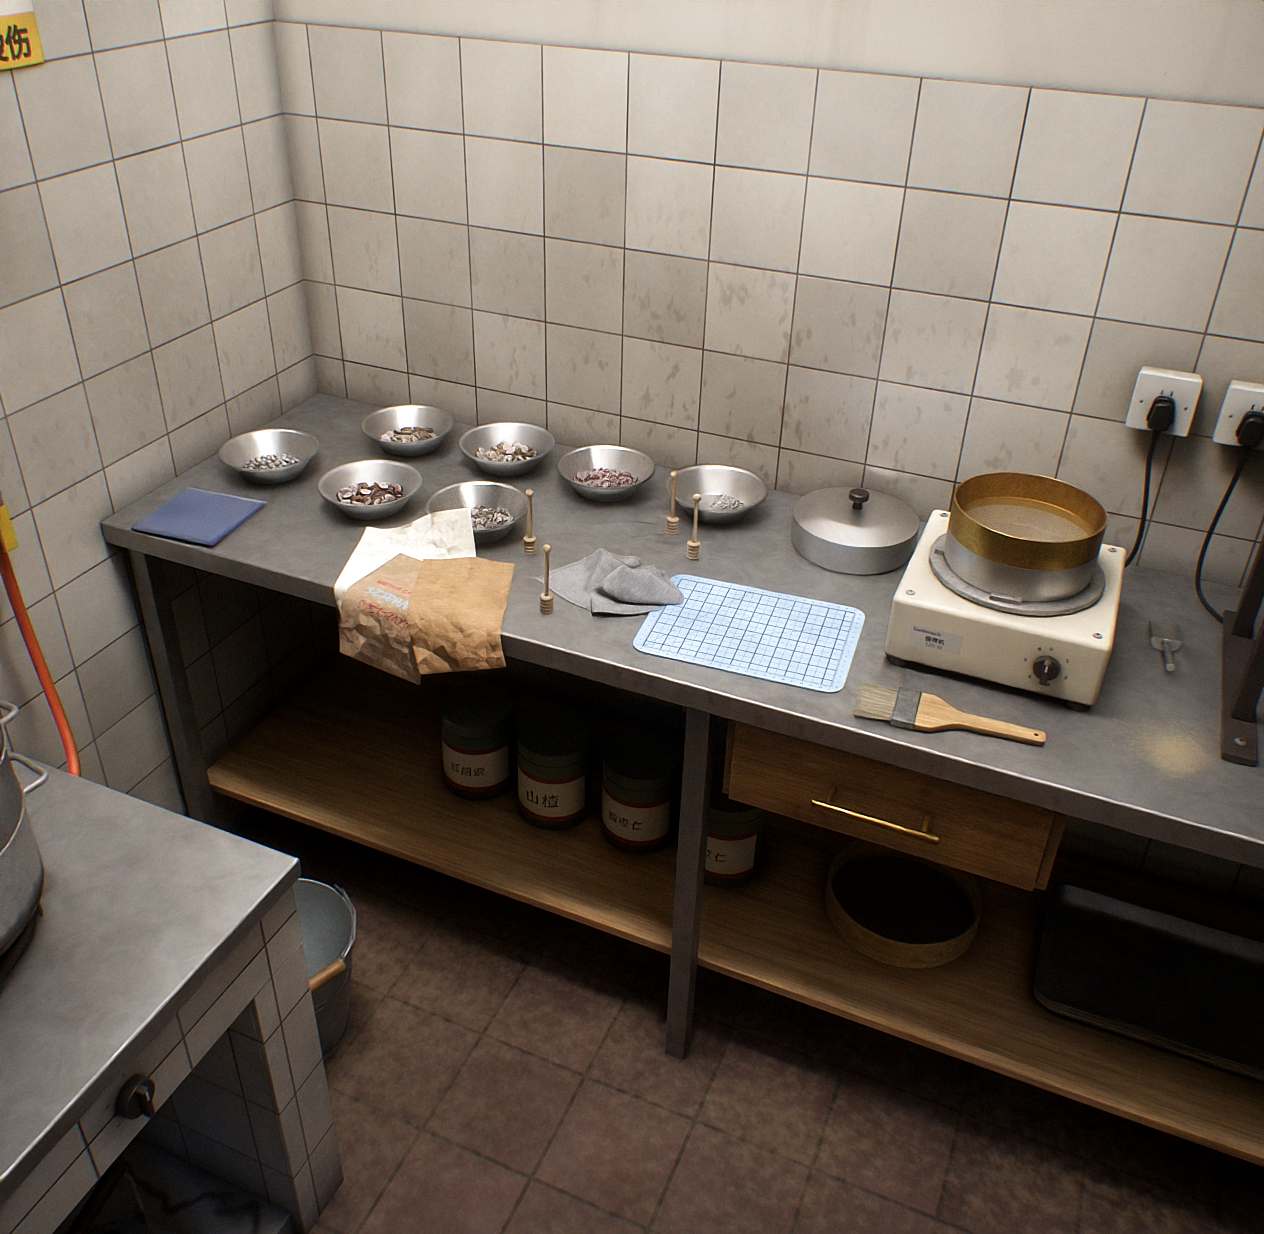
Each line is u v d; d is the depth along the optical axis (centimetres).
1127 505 184.9
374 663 180.5
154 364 197.8
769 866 214.5
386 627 175.9
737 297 194.5
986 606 157.3
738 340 198.1
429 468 213.0
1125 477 182.9
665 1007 214.7
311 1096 169.6
